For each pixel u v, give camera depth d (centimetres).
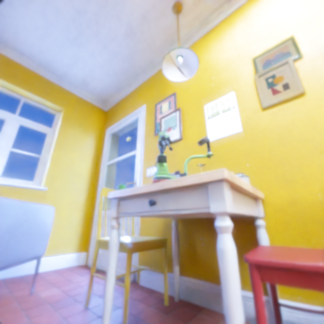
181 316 103.6
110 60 238.4
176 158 172.4
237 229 116.0
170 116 195.1
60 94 266.4
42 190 217.9
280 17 138.2
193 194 68.5
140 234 176.7
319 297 82.4
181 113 185.9
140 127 229.9
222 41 174.5
